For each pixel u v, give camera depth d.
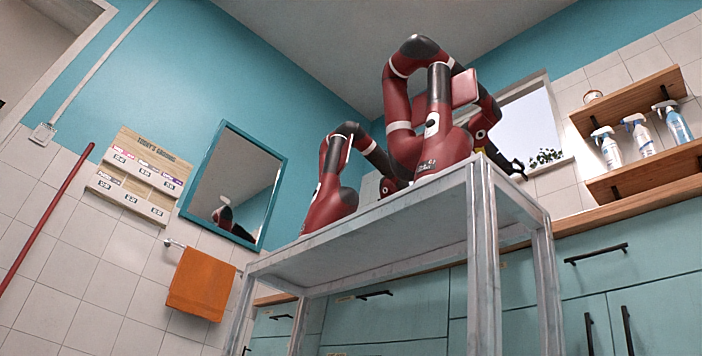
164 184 1.787
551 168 1.689
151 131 1.859
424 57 1.292
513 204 0.761
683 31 1.434
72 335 1.303
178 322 1.637
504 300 0.952
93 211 1.530
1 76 2.278
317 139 2.730
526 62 2.171
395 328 1.182
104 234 1.534
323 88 2.979
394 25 2.460
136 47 1.934
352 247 1.127
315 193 1.483
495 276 0.589
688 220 0.689
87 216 1.504
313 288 1.472
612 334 0.715
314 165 2.620
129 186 1.677
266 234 2.158
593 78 1.734
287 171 2.432
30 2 2.519
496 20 2.302
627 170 1.181
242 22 2.578
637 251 0.749
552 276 0.747
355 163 2.936
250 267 1.379
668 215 0.728
